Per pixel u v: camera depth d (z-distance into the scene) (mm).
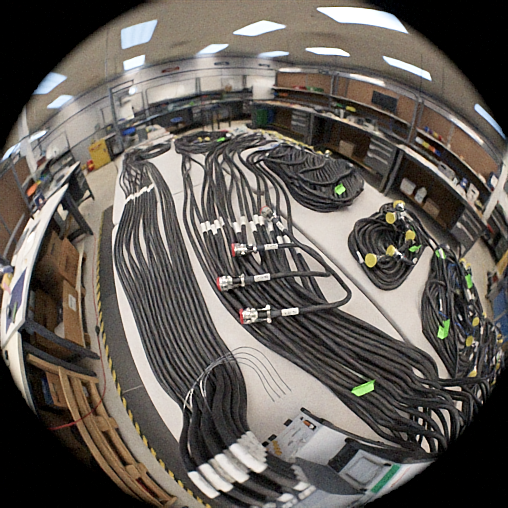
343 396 322
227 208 794
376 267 590
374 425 244
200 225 726
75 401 370
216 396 266
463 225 1195
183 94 3995
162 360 399
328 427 186
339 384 325
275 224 668
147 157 1304
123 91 2637
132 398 748
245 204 804
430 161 1670
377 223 709
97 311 1147
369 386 328
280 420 314
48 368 304
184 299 519
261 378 395
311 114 2713
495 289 736
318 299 473
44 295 733
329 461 121
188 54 2762
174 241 669
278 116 4136
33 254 478
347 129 2815
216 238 674
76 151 2860
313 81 2588
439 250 550
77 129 2381
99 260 1502
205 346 425
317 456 144
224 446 139
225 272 557
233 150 1280
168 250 658
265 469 86
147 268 587
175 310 498
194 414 239
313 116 2637
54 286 900
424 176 1926
